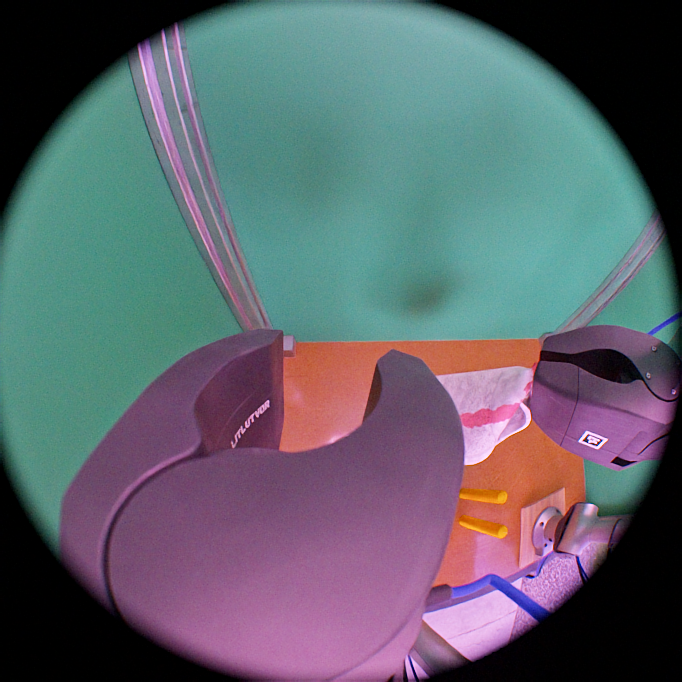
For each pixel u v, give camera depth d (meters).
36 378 0.059
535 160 0.154
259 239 0.293
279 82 0.124
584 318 0.367
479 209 0.236
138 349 0.159
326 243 0.303
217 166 0.195
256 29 0.068
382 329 0.491
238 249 0.290
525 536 0.270
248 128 0.163
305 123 0.165
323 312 0.440
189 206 0.199
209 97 0.124
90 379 0.104
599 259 0.246
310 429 0.441
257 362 0.083
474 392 0.186
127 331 0.146
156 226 0.169
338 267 0.342
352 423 0.446
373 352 0.522
